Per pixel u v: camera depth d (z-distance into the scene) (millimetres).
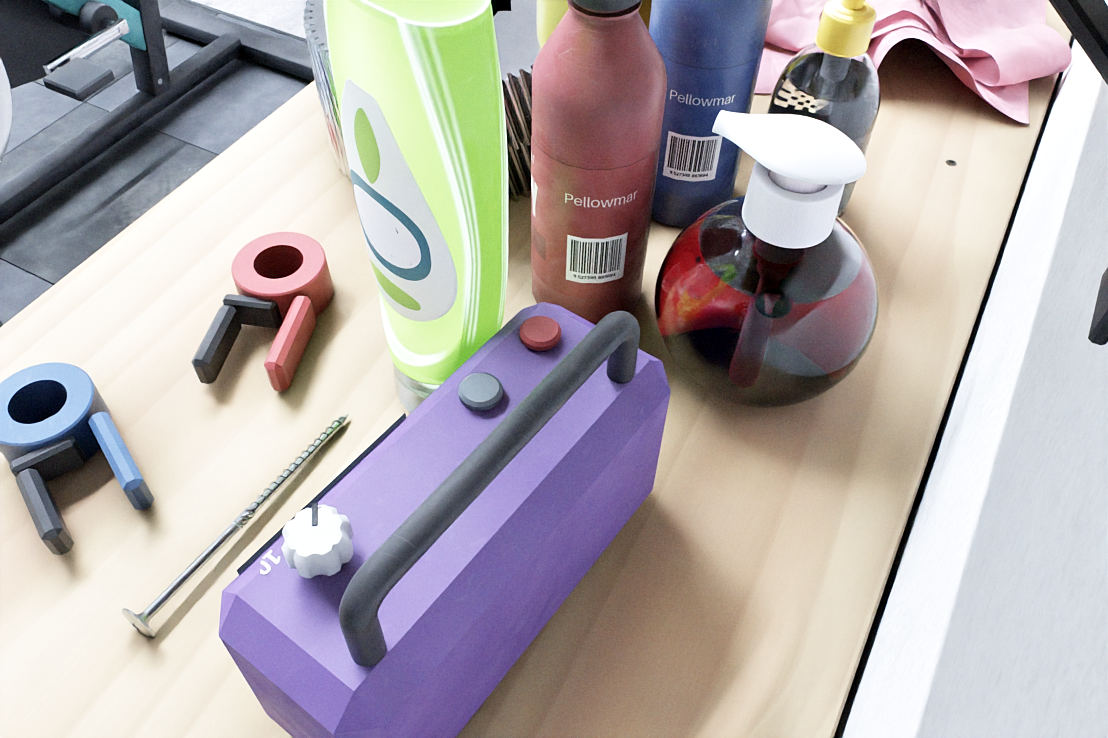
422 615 315
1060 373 273
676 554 448
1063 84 693
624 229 485
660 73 435
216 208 607
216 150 2091
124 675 406
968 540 305
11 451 456
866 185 632
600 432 369
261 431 492
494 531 336
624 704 401
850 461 485
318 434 491
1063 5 177
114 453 450
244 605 317
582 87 422
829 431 497
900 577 433
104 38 1826
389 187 377
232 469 476
